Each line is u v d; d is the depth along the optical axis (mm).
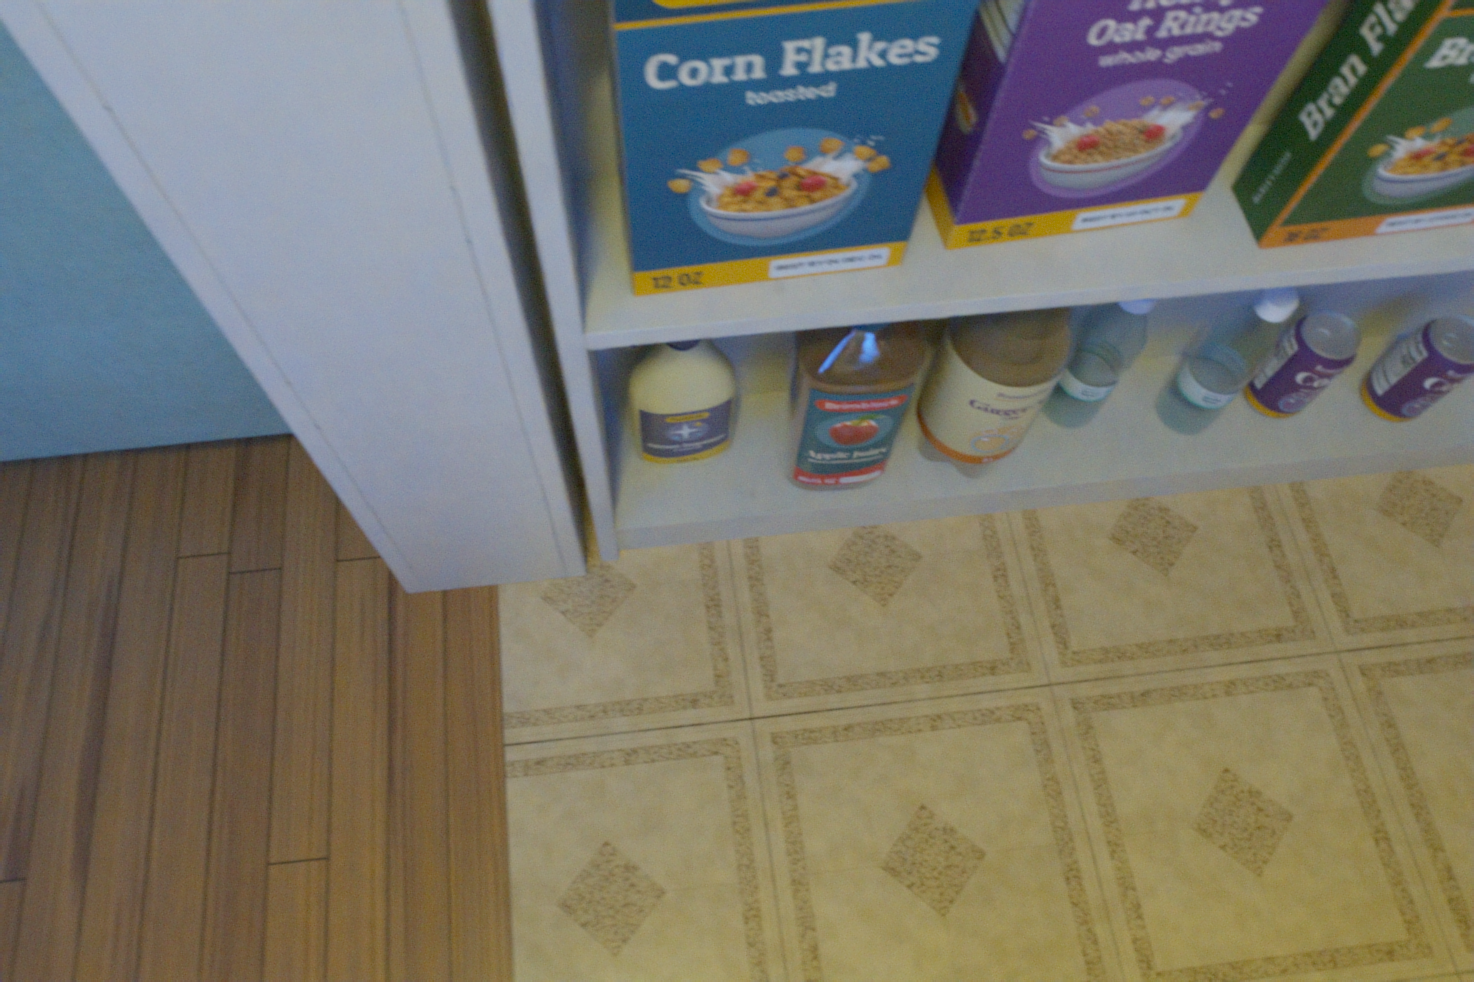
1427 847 993
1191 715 1045
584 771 1022
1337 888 977
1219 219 777
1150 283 752
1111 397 1111
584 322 737
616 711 1047
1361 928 963
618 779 1019
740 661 1068
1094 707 1049
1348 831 999
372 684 1057
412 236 596
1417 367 1020
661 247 699
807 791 1015
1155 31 601
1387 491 1149
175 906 969
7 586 1100
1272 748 1032
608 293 747
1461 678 1061
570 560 1063
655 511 1055
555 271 662
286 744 1032
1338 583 1104
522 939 959
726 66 567
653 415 971
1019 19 584
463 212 583
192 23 454
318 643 1075
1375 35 626
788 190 665
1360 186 710
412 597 1096
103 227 759
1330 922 965
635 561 1113
